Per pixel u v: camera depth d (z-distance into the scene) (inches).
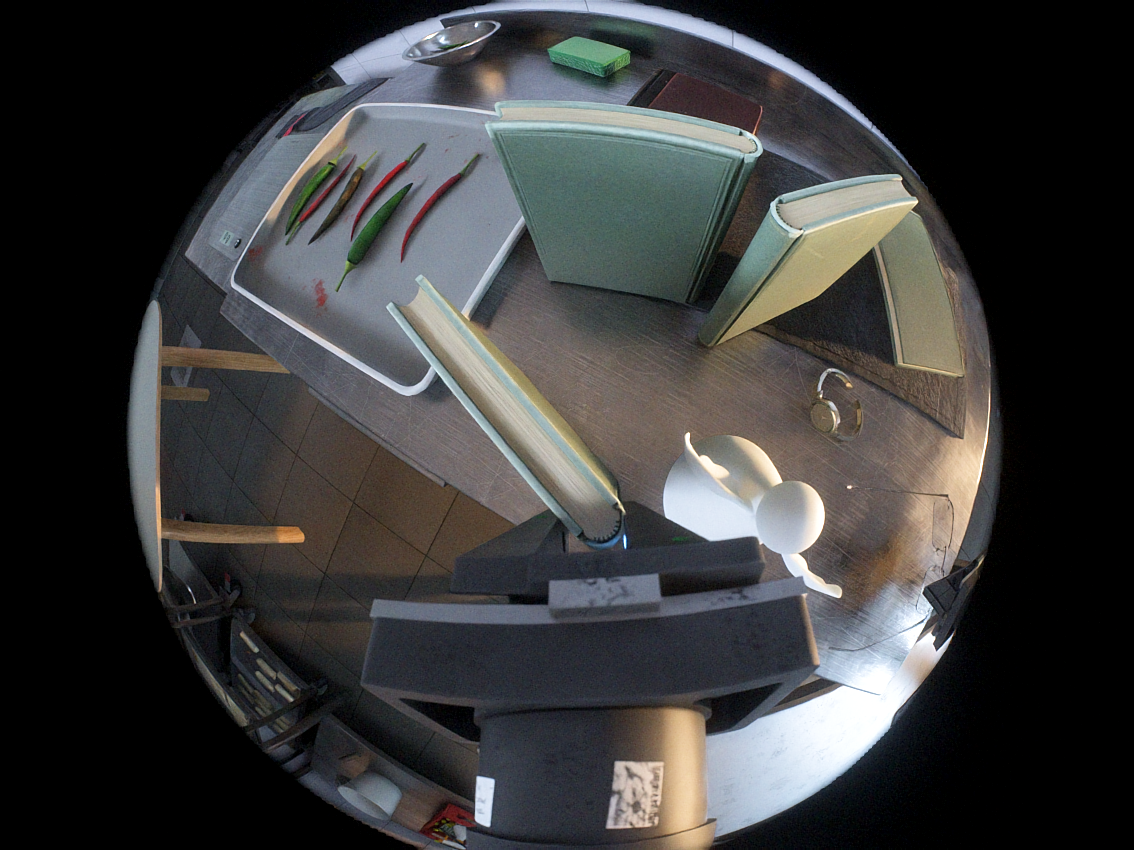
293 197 16.76
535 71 15.93
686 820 2.16
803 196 5.92
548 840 1.97
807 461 13.55
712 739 15.46
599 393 14.51
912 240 12.38
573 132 6.63
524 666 3.12
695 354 14.24
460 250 15.35
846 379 13.33
